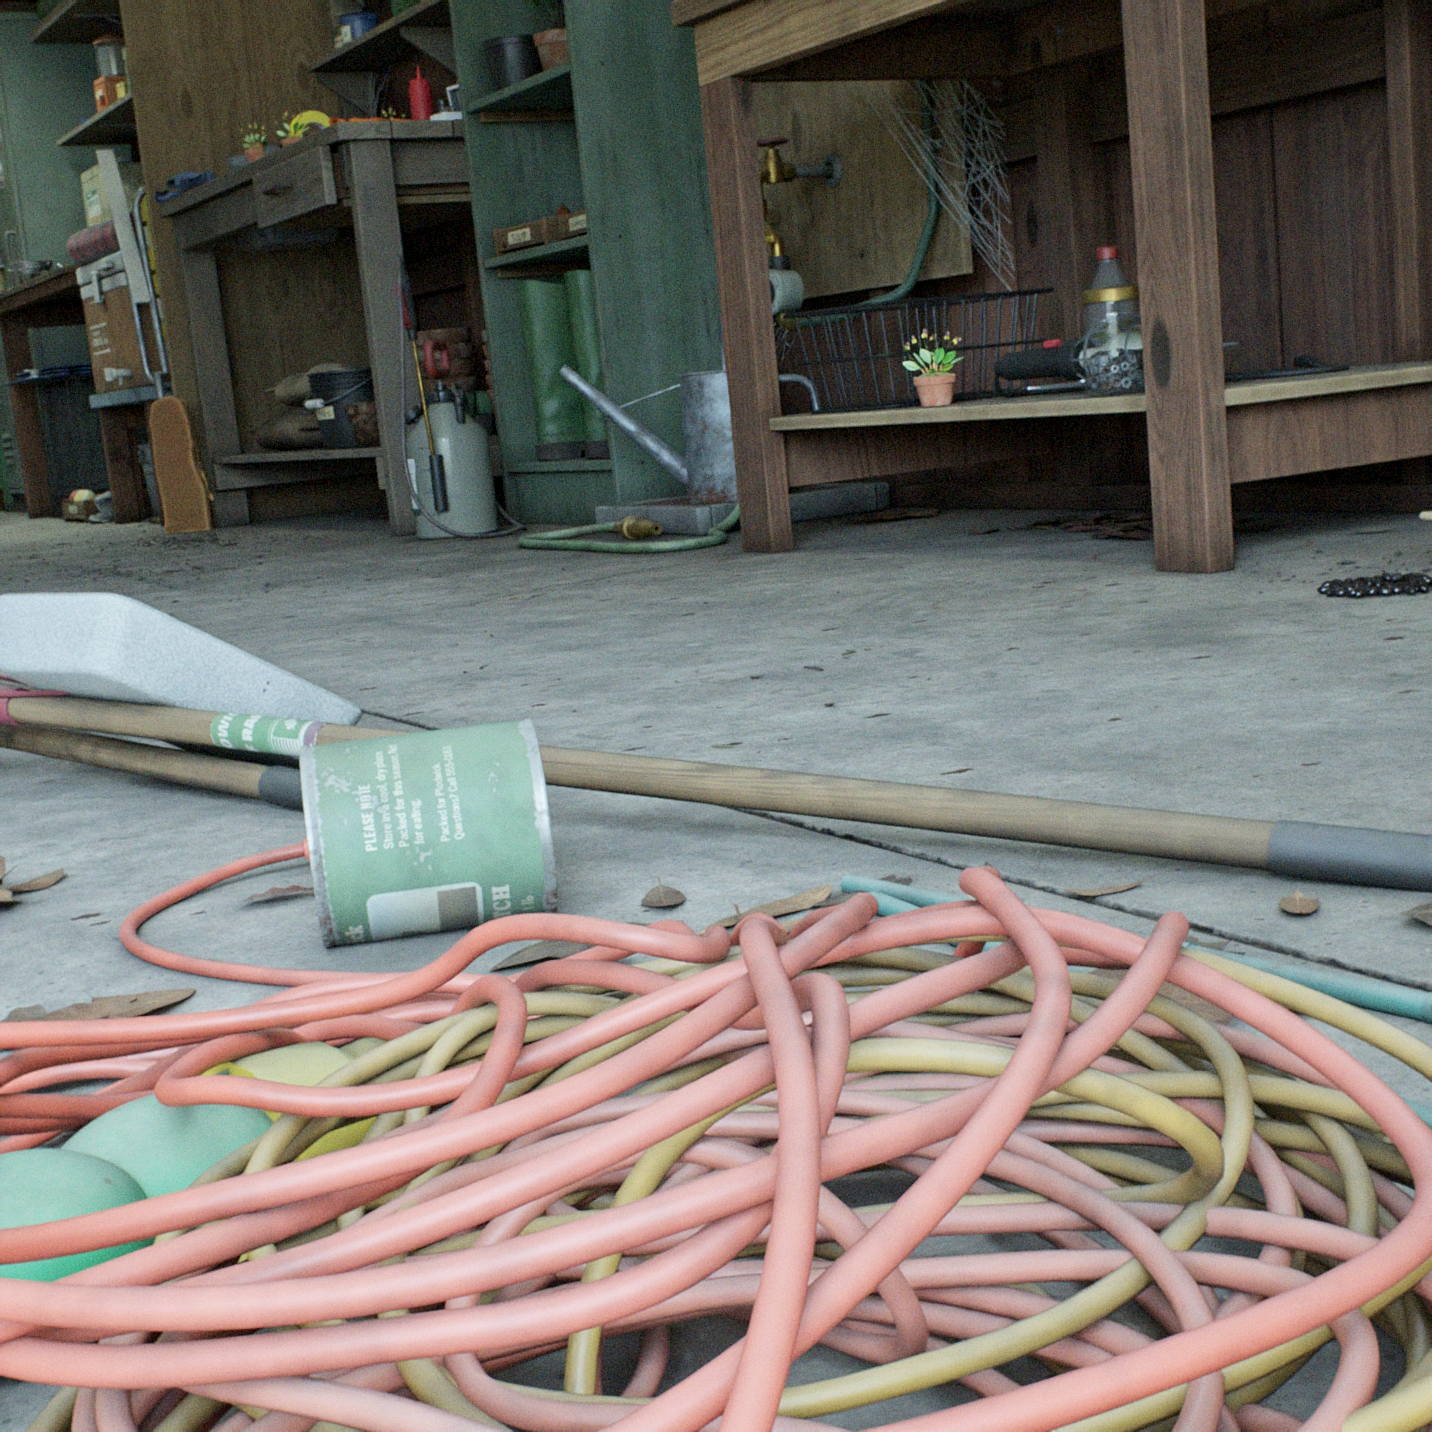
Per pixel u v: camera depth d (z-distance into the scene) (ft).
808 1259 1.197
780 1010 1.459
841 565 9.145
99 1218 1.490
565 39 13.394
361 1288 1.269
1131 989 1.579
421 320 19.100
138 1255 1.412
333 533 15.515
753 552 10.260
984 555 8.968
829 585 8.352
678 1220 1.287
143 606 4.600
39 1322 1.316
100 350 20.194
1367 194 9.320
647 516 12.203
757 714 5.348
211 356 17.921
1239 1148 1.720
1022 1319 1.638
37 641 4.733
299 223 15.111
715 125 9.919
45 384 24.550
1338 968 2.826
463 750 3.357
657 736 5.162
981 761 4.446
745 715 5.351
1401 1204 1.719
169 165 18.037
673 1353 1.870
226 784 4.748
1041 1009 1.478
